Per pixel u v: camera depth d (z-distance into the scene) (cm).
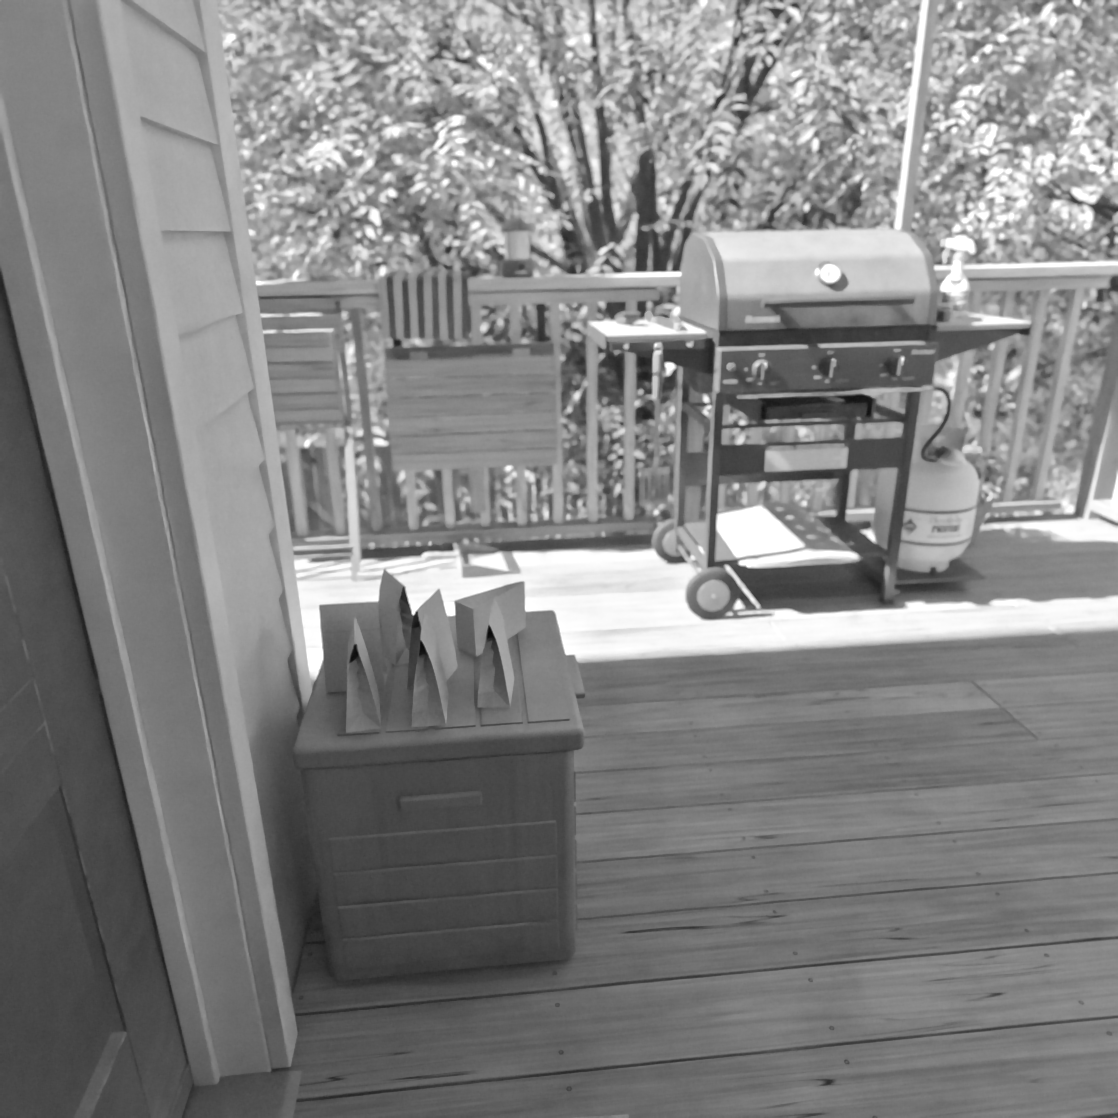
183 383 93.8
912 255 241.6
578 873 161.8
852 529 291.7
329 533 324.9
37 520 87.5
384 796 125.1
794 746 200.3
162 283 89.0
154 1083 109.3
